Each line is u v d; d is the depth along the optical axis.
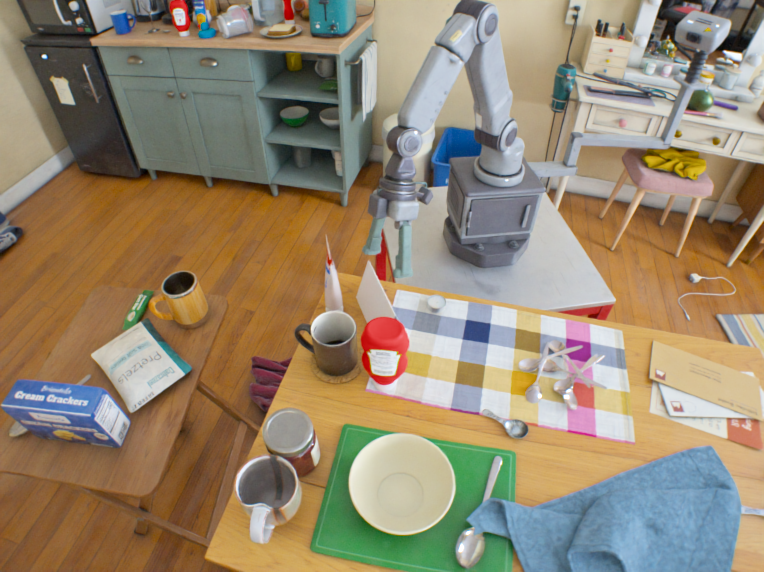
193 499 1.340
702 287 2.050
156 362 0.886
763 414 0.768
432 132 2.271
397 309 0.953
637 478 0.692
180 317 0.971
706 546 0.612
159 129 2.309
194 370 0.925
